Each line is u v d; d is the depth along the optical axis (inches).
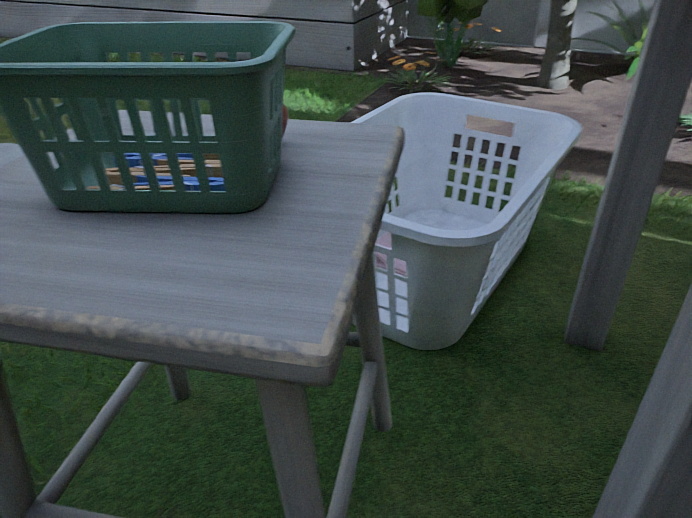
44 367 34.13
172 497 27.22
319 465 28.70
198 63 12.41
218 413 31.70
